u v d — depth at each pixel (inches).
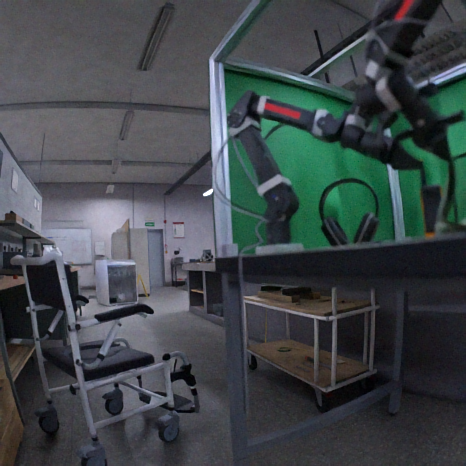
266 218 30.50
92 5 106.48
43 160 306.55
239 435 36.31
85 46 137.56
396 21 14.68
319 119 27.82
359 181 32.60
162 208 465.04
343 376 61.90
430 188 24.56
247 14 31.56
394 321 67.04
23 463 31.12
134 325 169.80
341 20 122.78
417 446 35.96
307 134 49.56
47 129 232.59
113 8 112.60
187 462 42.93
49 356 46.48
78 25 118.32
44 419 45.10
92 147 292.97
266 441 37.79
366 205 52.92
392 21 14.99
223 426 57.25
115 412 60.09
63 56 141.01
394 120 24.91
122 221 438.81
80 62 151.52
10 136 227.40
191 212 482.71
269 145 45.98
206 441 50.85
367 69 18.56
